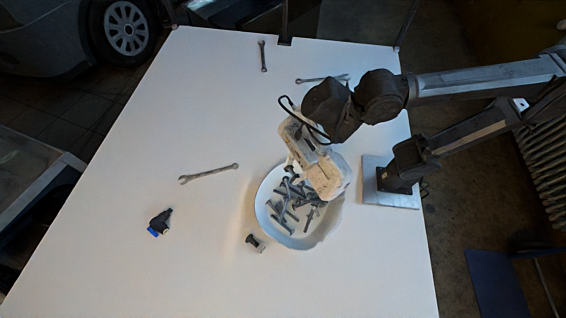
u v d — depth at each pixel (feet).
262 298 1.823
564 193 4.239
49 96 6.461
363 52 3.312
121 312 1.758
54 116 6.130
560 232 4.734
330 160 1.438
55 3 4.722
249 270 1.917
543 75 1.128
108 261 1.925
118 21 6.042
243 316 1.763
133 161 2.382
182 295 1.820
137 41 6.712
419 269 1.950
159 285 1.850
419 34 8.262
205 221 2.103
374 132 2.631
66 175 3.449
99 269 1.895
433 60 7.590
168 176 2.310
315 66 3.146
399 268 1.950
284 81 2.993
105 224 2.070
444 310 4.215
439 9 9.086
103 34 5.804
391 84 1.200
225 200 2.203
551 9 5.443
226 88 2.910
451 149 1.668
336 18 8.626
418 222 2.143
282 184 2.214
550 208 4.466
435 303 1.833
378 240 2.057
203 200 2.198
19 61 4.935
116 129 2.570
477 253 4.685
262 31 3.903
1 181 2.269
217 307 1.787
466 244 4.787
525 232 4.934
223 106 2.766
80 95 6.505
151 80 2.947
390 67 3.171
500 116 1.453
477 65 7.519
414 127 6.232
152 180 2.285
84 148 5.679
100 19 5.621
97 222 2.077
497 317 4.162
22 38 4.582
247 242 1.977
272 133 2.592
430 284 1.897
